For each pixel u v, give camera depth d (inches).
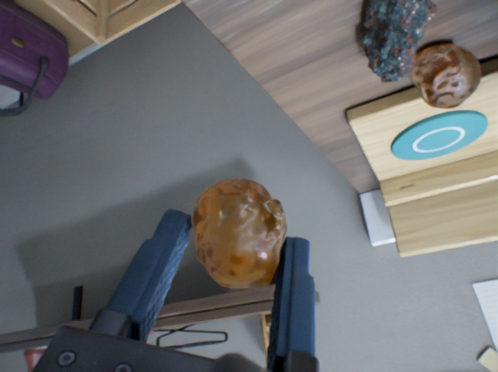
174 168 30.50
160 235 5.76
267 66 11.11
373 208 20.84
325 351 20.65
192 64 32.93
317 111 13.50
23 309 35.44
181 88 32.79
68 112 41.16
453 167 16.77
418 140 14.27
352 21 9.84
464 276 18.32
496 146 15.84
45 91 36.44
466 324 17.75
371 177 19.48
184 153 30.40
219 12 9.20
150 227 30.03
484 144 15.57
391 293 19.77
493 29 10.57
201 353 24.53
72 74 43.01
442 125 13.42
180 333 25.79
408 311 19.14
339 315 20.80
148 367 3.79
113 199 33.28
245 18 9.44
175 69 33.92
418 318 18.82
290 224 23.85
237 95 29.22
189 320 19.30
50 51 36.65
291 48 10.53
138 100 35.42
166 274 5.38
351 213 22.05
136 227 30.83
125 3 36.18
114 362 3.78
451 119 13.09
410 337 18.77
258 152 26.68
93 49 41.82
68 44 40.32
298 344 4.59
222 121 29.26
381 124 13.35
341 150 16.42
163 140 32.10
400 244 17.98
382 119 13.05
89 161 36.67
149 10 33.93
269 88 12.06
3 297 37.64
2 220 41.87
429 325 18.50
